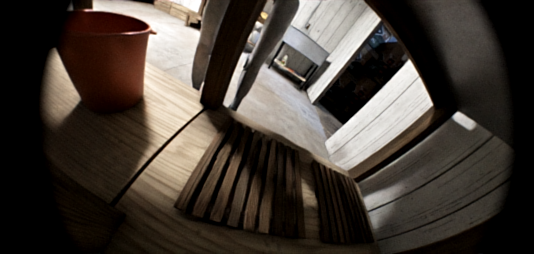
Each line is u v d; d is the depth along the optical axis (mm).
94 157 139
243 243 212
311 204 378
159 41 884
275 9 373
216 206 222
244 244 211
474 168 231
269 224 260
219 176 272
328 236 298
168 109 323
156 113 290
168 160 240
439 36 184
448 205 270
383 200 525
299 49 1932
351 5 1727
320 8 1852
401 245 343
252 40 2025
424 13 172
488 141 206
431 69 280
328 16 1917
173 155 254
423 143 461
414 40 247
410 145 446
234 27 272
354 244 335
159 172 212
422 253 212
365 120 901
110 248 87
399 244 351
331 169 558
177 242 154
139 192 166
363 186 672
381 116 776
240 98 664
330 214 362
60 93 122
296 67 2595
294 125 1151
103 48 118
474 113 224
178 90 396
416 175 436
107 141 171
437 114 352
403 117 618
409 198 421
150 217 154
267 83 1568
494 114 145
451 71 226
